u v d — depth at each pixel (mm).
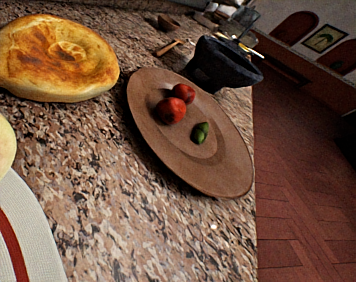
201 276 157
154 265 149
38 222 138
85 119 233
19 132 185
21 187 150
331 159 2569
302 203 1560
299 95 5092
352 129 4658
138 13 808
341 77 5171
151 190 198
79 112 238
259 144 2021
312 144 2696
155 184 205
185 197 209
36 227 136
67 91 219
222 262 173
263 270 988
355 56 5040
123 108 281
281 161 1944
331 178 2134
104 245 145
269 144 2121
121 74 354
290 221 1343
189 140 280
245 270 176
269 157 1902
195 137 280
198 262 164
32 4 422
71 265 129
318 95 5579
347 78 5103
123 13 701
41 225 138
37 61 223
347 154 2883
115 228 157
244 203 239
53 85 213
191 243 174
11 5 377
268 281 955
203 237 183
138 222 168
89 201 164
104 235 150
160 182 210
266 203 1379
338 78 5214
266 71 5774
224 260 175
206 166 245
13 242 125
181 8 1314
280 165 1874
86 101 258
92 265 134
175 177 224
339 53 5222
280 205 1427
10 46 222
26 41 237
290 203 1495
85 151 200
